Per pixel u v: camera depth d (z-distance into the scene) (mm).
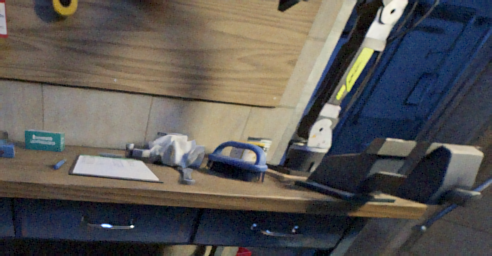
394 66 2672
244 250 1934
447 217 1296
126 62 864
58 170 575
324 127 691
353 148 3128
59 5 743
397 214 579
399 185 497
